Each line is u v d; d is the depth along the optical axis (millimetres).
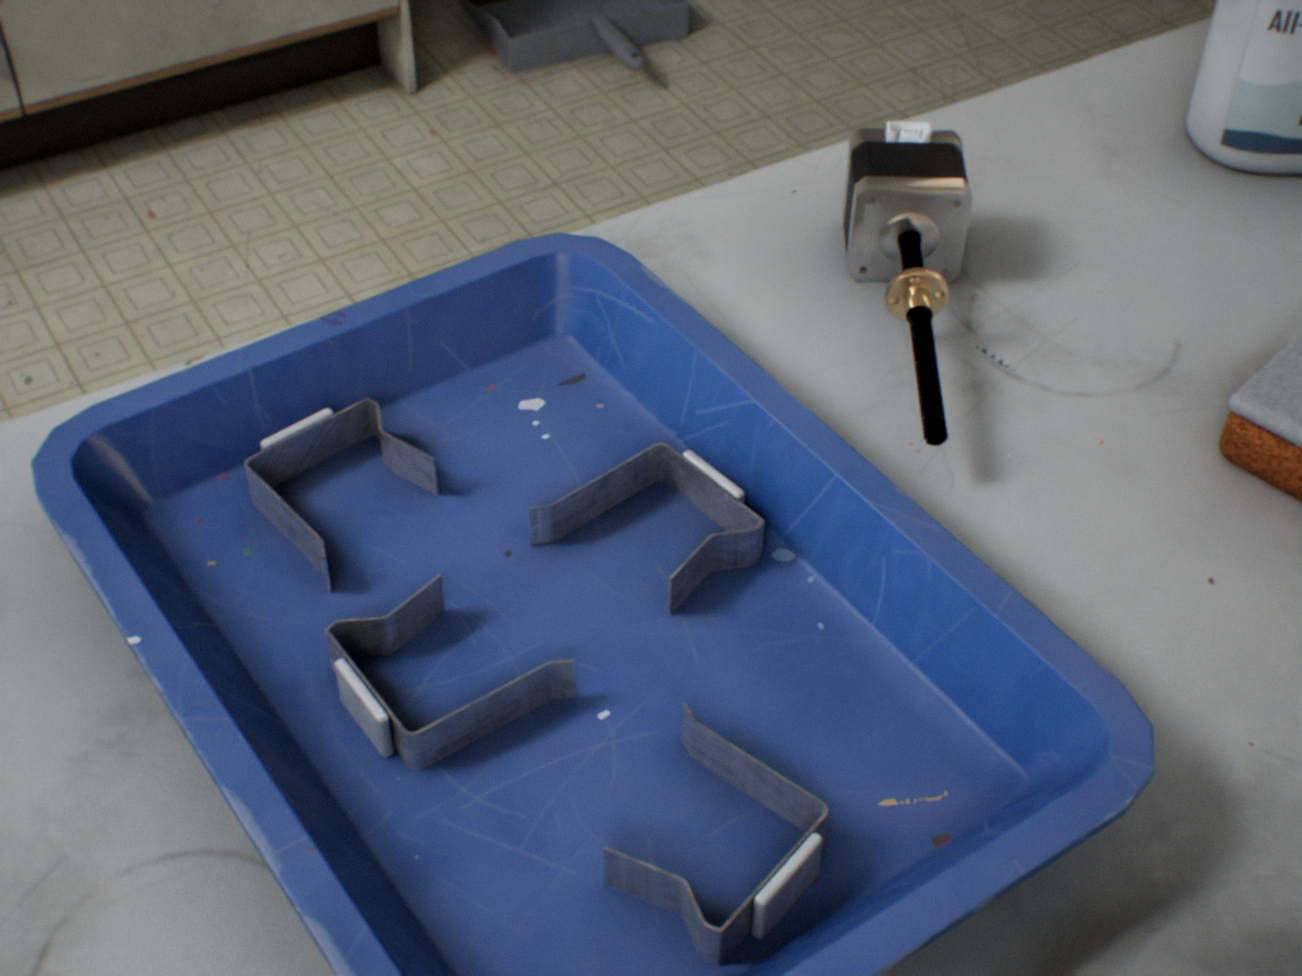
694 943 445
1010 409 603
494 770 484
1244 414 565
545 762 487
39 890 460
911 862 462
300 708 500
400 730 476
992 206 691
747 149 2051
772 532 550
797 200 693
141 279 1858
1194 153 720
